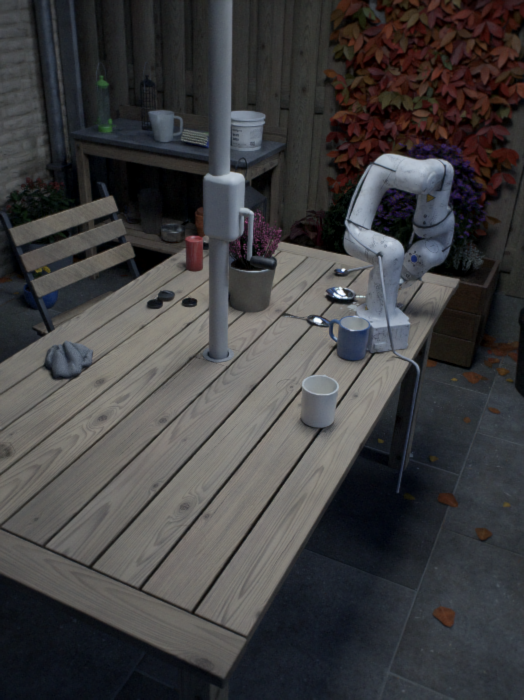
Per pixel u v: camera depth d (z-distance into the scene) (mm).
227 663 1026
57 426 1507
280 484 1375
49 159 3985
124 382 1665
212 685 1123
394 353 1806
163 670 1833
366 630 1963
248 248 1600
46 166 3966
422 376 2375
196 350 1806
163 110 3694
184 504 1313
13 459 1406
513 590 2105
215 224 1583
